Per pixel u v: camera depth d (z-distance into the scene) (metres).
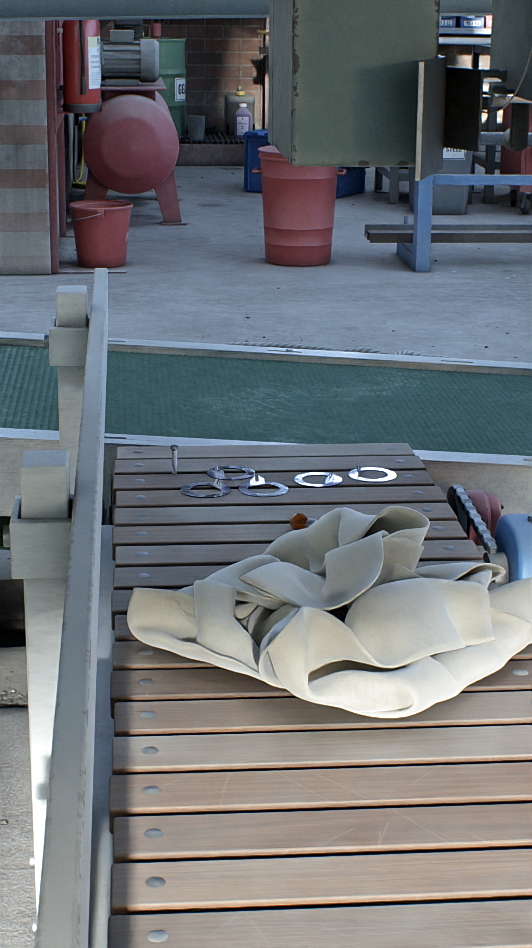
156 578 1.916
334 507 2.180
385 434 2.812
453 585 1.670
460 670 1.601
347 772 1.451
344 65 1.023
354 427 2.841
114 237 6.611
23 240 6.441
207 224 7.866
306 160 1.038
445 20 10.370
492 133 6.613
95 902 1.348
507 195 9.070
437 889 1.264
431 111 0.986
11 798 2.352
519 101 1.119
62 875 0.790
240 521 2.123
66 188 8.407
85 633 1.083
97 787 1.541
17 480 2.585
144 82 7.828
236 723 1.545
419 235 6.591
